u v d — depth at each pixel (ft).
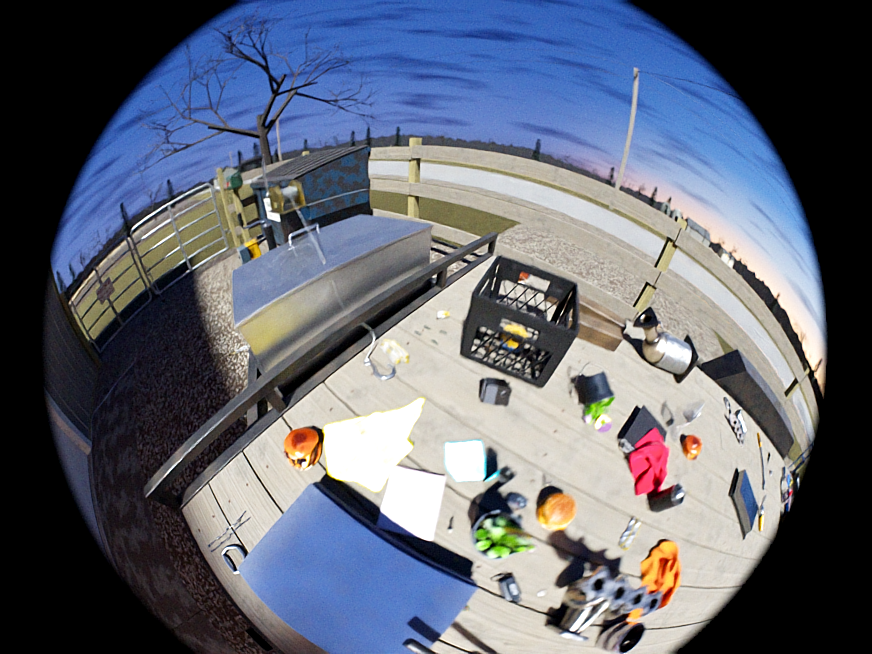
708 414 2.168
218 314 5.909
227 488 1.476
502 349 3.011
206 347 4.911
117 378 3.256
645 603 0.445
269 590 0.772
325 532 1.238
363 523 1.356
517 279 2.975
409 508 1.654
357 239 2.731
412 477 1.835
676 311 8.094
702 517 1.066
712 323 3.324
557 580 1.156
